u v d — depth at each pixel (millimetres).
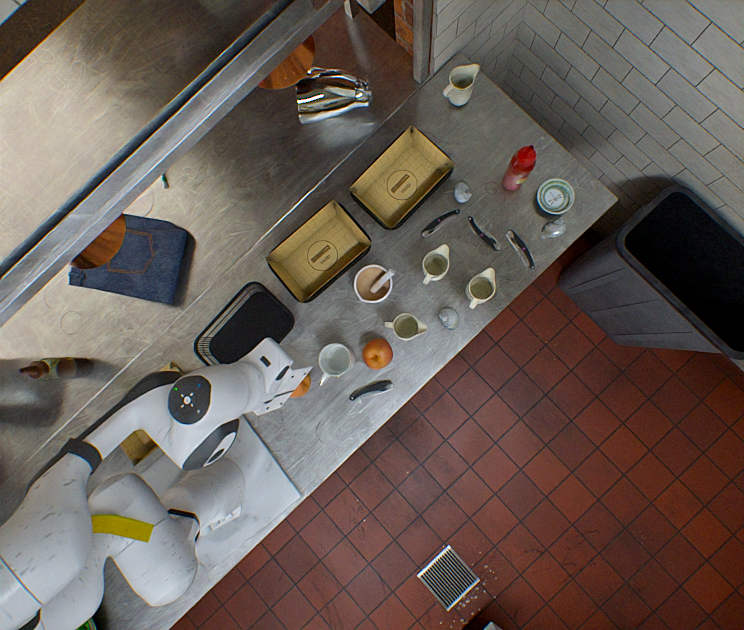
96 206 739
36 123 773
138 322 1251
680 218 1438
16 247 700
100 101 768
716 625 1919
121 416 691
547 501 2018
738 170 1203
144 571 788
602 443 2022
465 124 1229
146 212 1279
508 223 1195
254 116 1280
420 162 1225
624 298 1606
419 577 2028
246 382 714
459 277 1192
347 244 1219
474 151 1220
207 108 751
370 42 1273
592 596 1968
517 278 1179
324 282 1214
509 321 2105
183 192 1276
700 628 1923
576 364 2063
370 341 1141
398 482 2077
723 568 1937
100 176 713
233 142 1278
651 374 2033
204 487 1020
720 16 958
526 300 2107
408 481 2074
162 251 1234
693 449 1990
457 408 2087
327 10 764
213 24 764
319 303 1215
